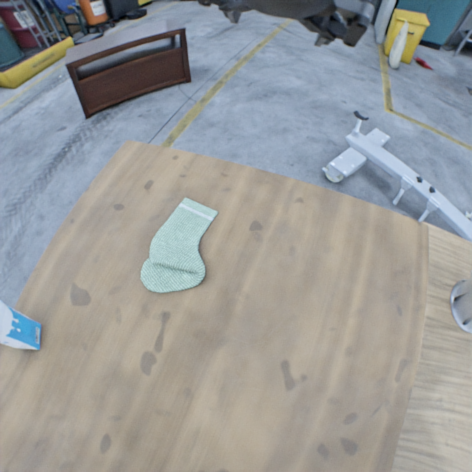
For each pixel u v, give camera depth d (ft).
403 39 7.725
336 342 1.496
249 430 1.264
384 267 1.723
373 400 1.315
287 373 1.417
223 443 1.225
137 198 1.993
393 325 1.530
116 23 12.530
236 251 1.779
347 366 1.425
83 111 6.560
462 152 6.376
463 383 1.653
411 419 1.564
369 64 8.862
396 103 7.344
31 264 4.539
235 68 7.976
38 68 9.218
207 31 10.297
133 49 6.606
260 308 1.600
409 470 1.383
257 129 6.279
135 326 1.536
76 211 1.945
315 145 6.032
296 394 1.359
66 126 6.727
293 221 1.892
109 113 6.854
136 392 1.348
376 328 1.527
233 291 1.650
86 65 6.318
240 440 1.235
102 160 5.855
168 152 2.232
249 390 1.374
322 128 6.365
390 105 7.224
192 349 1.481
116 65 6.029
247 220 1.894
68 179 5.606
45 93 8.144
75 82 5.713
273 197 1.992
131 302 1.607
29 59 8.741
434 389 1.659
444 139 6.600
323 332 1.526
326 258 1.756
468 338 1.837
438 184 5.609
